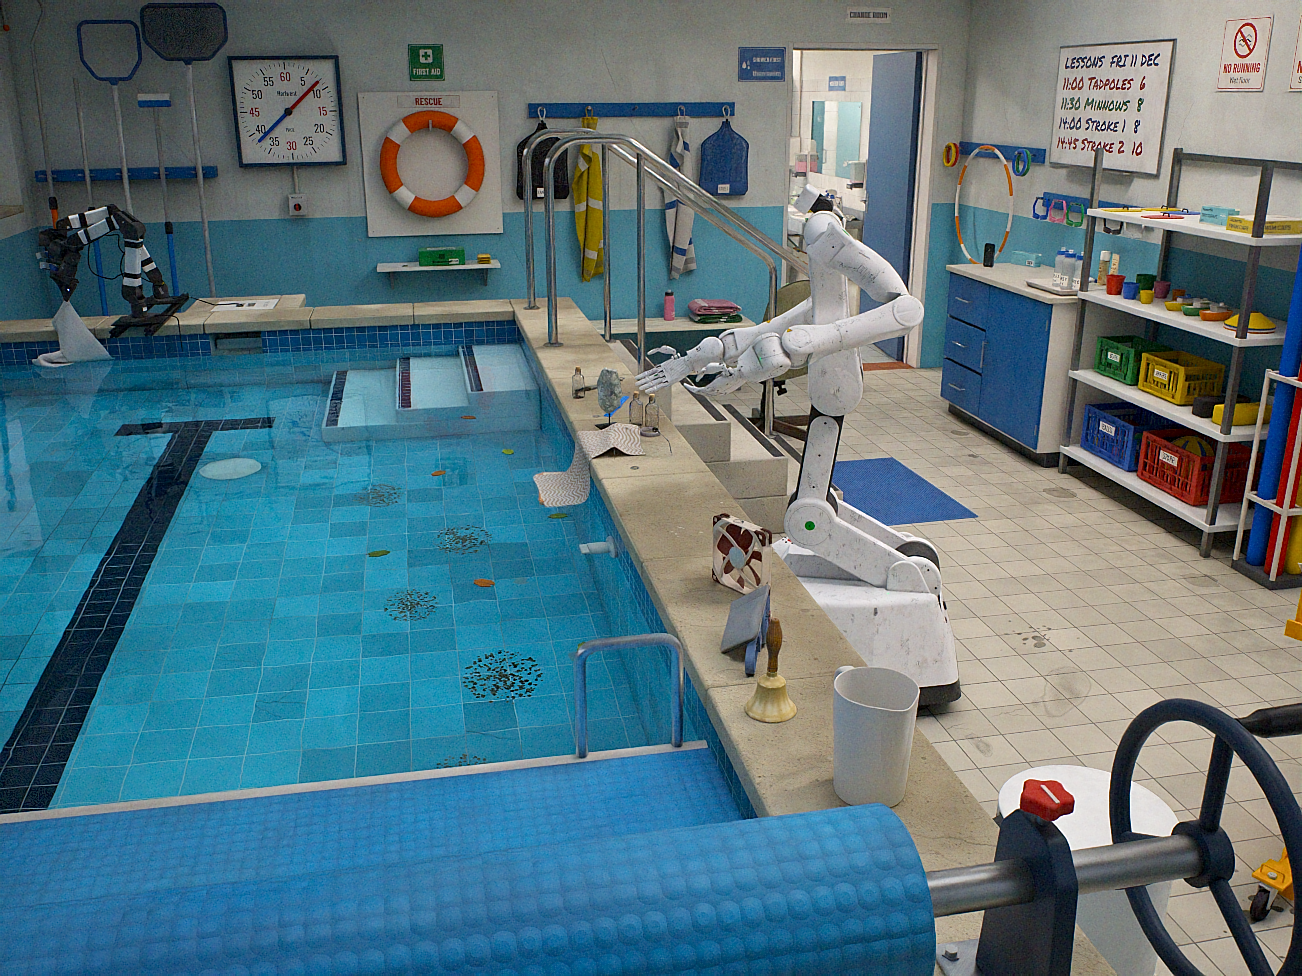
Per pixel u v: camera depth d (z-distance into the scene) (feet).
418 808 5.662
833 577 12.010
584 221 22.653
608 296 17.185
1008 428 19.304
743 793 5.795
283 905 3.199
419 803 5.702
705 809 5.649
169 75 20.638
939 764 5.452
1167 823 6.341
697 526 8.465
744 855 3.418
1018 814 3.767
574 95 22.162
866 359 26.339
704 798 5.738
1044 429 18.454
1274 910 8.508
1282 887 8.269
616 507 8.868
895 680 5.218
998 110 22.340
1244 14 15.525
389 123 21.602
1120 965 6.238
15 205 20.071
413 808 5.662
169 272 21.736
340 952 3.104
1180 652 12.503
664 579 7.553
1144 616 13.374
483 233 22.622
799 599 7.247
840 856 3.432
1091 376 17.492
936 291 24.978
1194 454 15.447
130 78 20.245
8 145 19.893
